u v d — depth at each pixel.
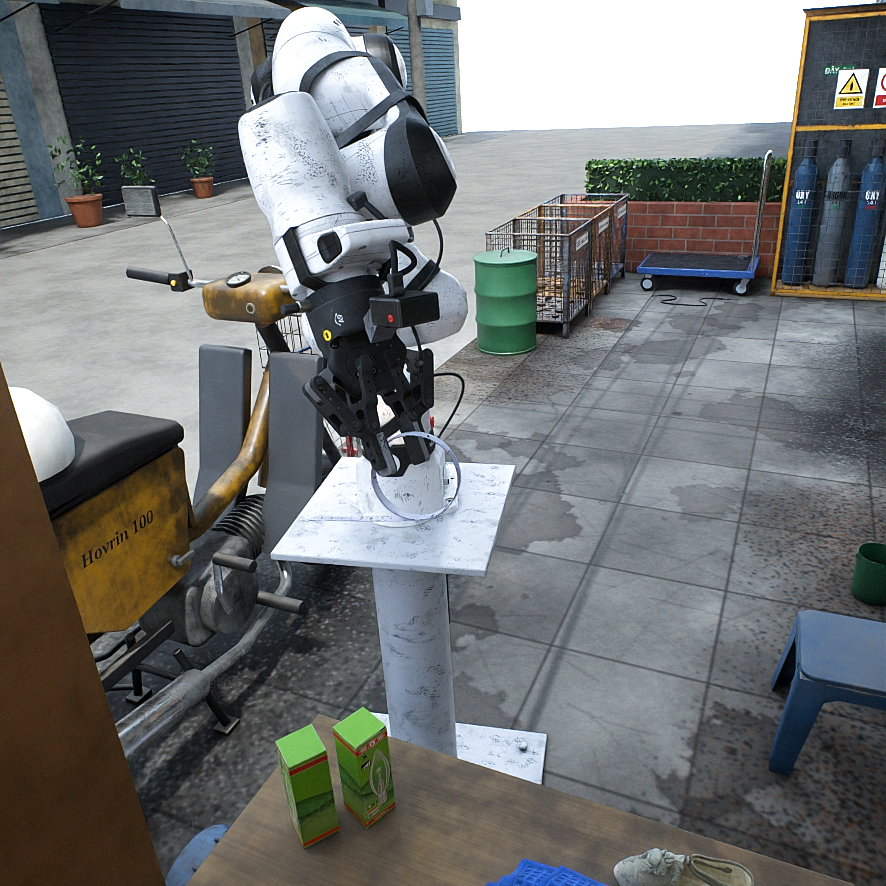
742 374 3.747
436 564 1.141
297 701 1.912
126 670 1.593
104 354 4.620
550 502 2.730
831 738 1.719
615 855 0.715
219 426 2.067
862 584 2.120
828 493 2.683
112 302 5.790
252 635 1.870
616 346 4.226
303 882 0.707
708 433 3.170
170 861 1.531
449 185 0.753
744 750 1.702
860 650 1.611
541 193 9.815
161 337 4.881
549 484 2.850
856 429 3.129
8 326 5.325
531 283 4.080
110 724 0.592
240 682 1.984
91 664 0.567
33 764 0.531
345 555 1.176
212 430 2.079
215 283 1.902
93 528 1.450
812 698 1.565
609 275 5.177
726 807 1.574
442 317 1.143
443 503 1.266
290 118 0.669
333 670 2.006
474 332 4.619
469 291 5.511
